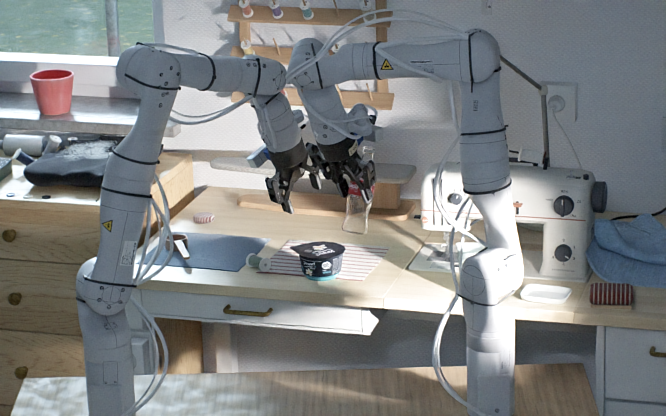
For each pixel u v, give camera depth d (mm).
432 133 4553
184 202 4705
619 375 3924
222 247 4312
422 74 3502
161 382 3664
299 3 4546
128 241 3587
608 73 4385
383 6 4472
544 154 4088
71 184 4485
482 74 3505
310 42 3604
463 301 3661
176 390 3876
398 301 3981
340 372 3938
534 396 3795
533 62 4428
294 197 4597
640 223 4308
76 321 4506
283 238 4360
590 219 4075
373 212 4473
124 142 3546
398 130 4576
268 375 3934
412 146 4578
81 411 3792
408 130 4568
